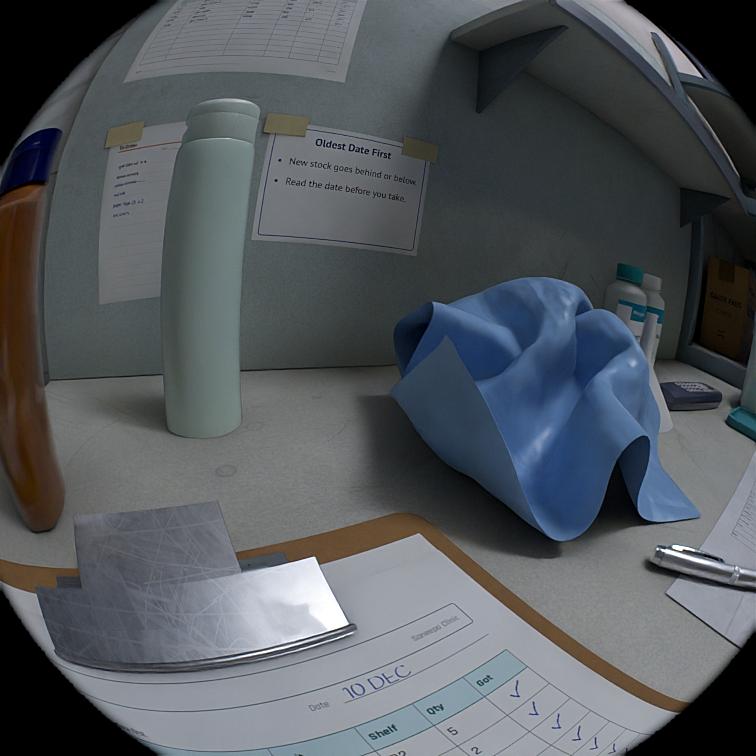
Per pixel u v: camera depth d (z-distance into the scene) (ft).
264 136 0.856
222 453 0.655
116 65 0.509
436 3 0.826
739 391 1.635
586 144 1.295
